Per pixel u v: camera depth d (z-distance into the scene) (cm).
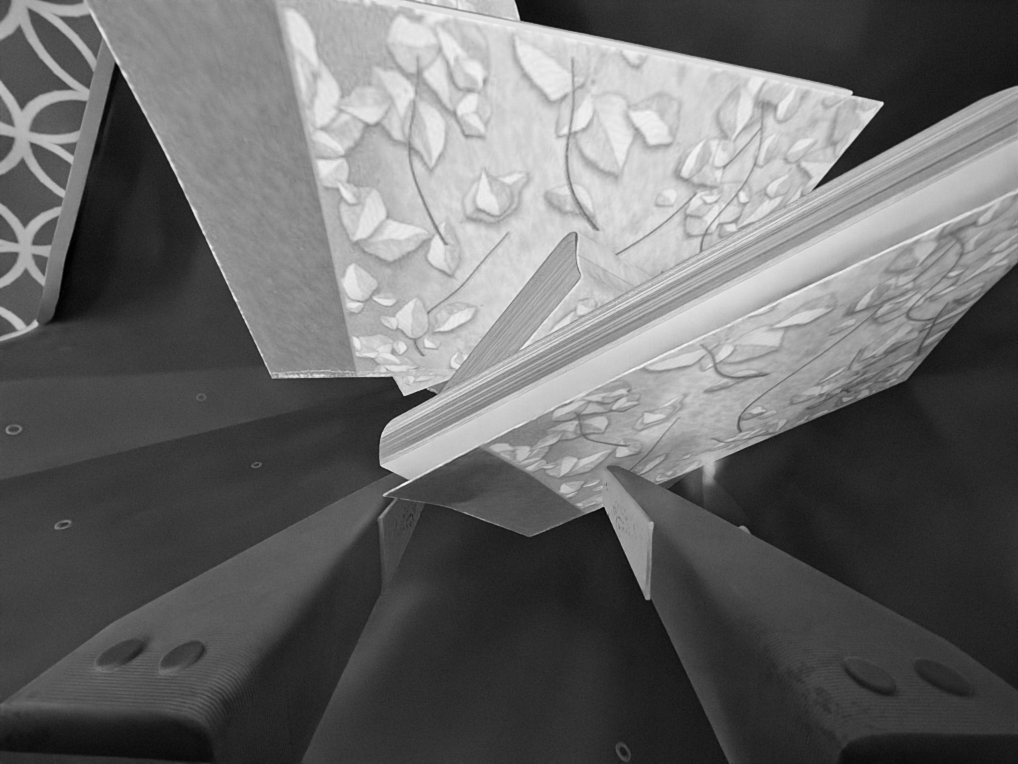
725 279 8.0
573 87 7.9
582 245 9.8
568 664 13.3
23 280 25.1
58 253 14.4
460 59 7.3
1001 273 9.2
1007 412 10.4
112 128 15.0
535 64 7.5
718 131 9.0
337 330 12.2
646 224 10.9
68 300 16.0
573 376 8.9
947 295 9.3
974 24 10.9
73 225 14.4
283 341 12.2
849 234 7.5
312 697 5.8
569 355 8.9
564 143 8.8
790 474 19.4
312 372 13.5
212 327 20.6
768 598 5.5
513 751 10.7
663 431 11.9
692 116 8.6
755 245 8.1
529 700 12.0
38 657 10.0
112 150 15.2
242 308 11.0
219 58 6.7
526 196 9.7
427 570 15.5
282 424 22.4
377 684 11.4
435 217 9.8
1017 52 10.7
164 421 19.0
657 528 8.3
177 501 15.7
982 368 11.4
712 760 11.6
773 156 9.6
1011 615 8.8
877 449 14.4
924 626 10.6
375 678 11.5
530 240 10.8
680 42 16.0
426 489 10.2
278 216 9.2
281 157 8.2
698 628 6.4
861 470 14.8
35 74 21.7
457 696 11.6
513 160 8.9
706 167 9.7
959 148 7.1
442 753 10.2
